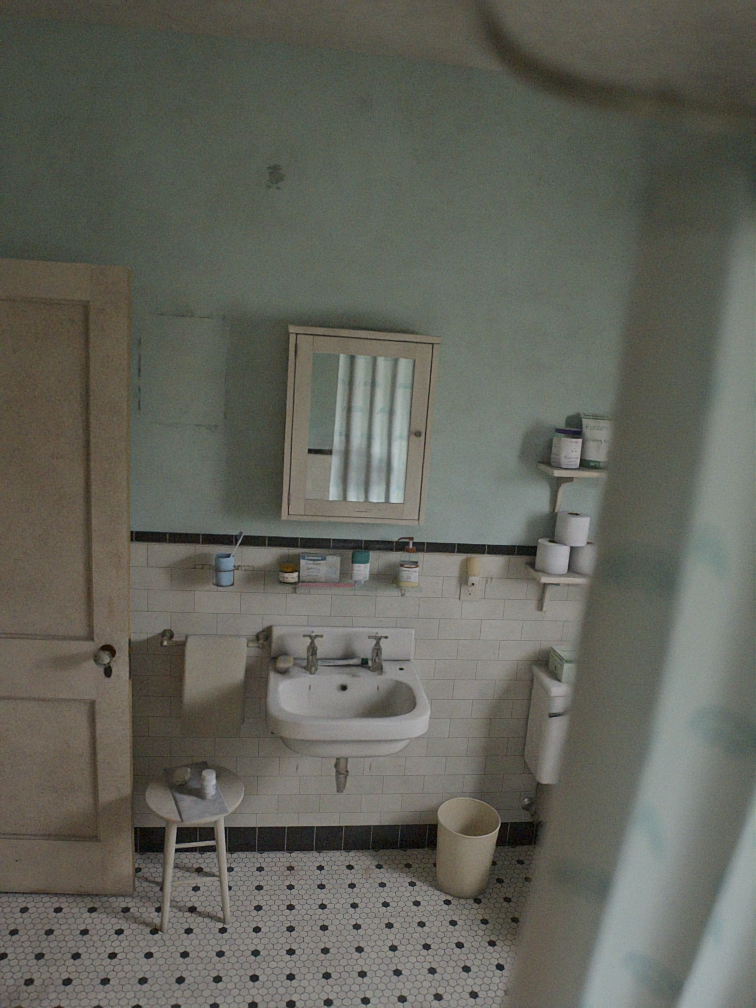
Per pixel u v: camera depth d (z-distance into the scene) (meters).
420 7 1.771
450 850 2.397
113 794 2.223
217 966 2.074
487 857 2.405
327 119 2.101
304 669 2.356
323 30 1.940
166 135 2.056
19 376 1.942
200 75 2.032
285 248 2.166
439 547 2.420
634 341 0.515
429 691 2.548
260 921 2.262
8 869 2.249
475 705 2.583
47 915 2.204
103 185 2.064
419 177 2.169
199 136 2.068
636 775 0.559
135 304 2.147
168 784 2.237
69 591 2.083
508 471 2.407
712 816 0.595
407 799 2.633
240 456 2.286
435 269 2.235
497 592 2.498
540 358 2.338
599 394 2.389
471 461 2.384
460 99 2.134
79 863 2.266
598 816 0.570
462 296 2.263
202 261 2.145
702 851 0.606
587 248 2.279
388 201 2.173
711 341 0.480
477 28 0.385
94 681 2.138
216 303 2.176
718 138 2.253
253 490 2.314
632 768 0.555
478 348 2.305
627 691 0.542
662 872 0.642
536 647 2.563
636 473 0.515
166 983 2.000
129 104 2.025
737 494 0.563
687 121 0.502
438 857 2.463
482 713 2.594
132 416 2.217
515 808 2.701
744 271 0.565
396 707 2.334
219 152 2.084
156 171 2.074
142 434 2.233
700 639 0.607
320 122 2.100
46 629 2.101
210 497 2.302
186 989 1.986
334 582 2.348
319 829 2.609
